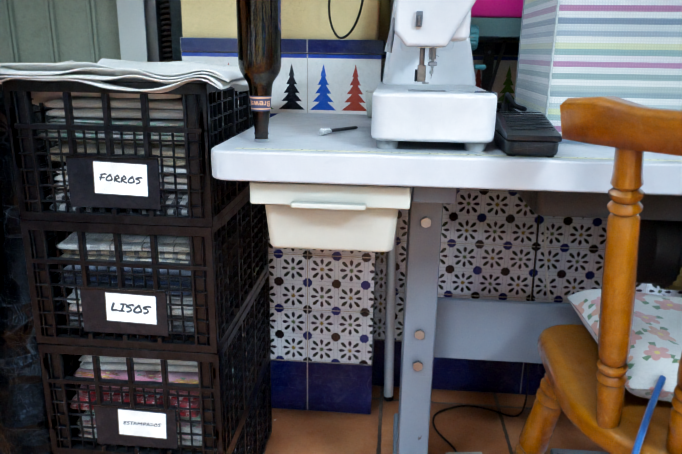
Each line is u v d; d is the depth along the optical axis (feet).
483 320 3.676
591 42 2.770
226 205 3.196
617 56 2.773
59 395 3.322
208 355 3.152
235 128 3.309
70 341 3.210
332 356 4.953
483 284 5.146
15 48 5.168
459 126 2.584
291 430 4.840
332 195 2.645
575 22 2.751
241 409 3.781
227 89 3.120
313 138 2.970
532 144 2.490
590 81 2.816
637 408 2.621
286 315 4.889
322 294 4.810
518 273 5.090
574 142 2.898
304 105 4.412
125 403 3.305
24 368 3.419
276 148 2.653
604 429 2.494
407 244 3.391
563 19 2.751
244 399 3.769
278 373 5.035
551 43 2.826
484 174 2.500
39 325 3.201
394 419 4.587
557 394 2.828
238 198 3.434
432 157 2.504
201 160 2.884
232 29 4.342
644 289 5.029
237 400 3.648
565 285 5.082
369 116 3.895
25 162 2.965
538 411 3.447
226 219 3.218
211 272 3.023
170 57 5.096
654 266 3.475
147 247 3.149
